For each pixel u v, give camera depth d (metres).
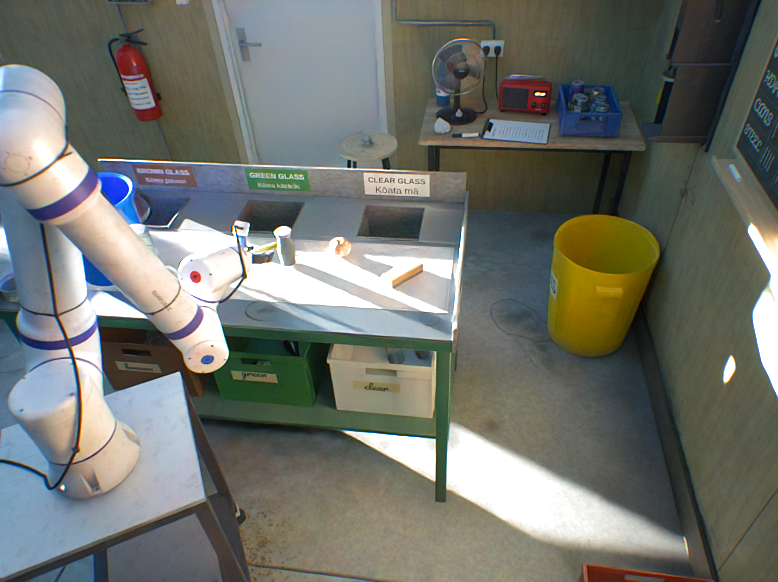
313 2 3.038
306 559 2.036
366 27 3.082
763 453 1.578
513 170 3.443
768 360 1.580
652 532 2.063
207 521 1.392
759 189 1.658
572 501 2.160
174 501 1.330
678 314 2.274
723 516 1.793
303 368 2.041
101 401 1.302
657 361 2.475
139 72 3.201
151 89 3.299
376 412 2.150
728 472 1.776
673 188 2.423
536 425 2.419
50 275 1.182
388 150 2.996
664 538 2.045
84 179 1.012
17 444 1.466
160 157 3.728
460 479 2.245
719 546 1.809
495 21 2.919
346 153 2.989
